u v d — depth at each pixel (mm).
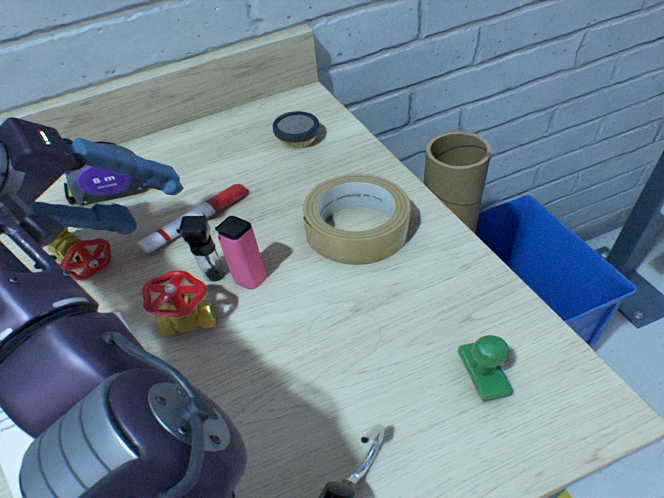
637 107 1362
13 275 406
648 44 1204
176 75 808
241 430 593
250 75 856
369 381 616
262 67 854
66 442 347
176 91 827
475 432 579
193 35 795
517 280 680
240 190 765
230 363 637
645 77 1286
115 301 693
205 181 800
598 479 1374
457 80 1061
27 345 385
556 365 615
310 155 818
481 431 579
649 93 1339
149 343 657
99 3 716
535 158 1351
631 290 1193
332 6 847
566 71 1164
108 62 776
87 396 368
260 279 690
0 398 385
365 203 750
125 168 609
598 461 556
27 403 380
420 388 609
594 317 1230
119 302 692
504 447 569
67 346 377
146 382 375
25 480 351
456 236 722
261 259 671
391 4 884
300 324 661
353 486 523
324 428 590
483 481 551
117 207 693
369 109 1027
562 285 1388
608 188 1604
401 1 888
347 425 590
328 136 839
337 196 733
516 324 646
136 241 745
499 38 1025
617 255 1585
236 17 801
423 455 569
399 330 650
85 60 761
